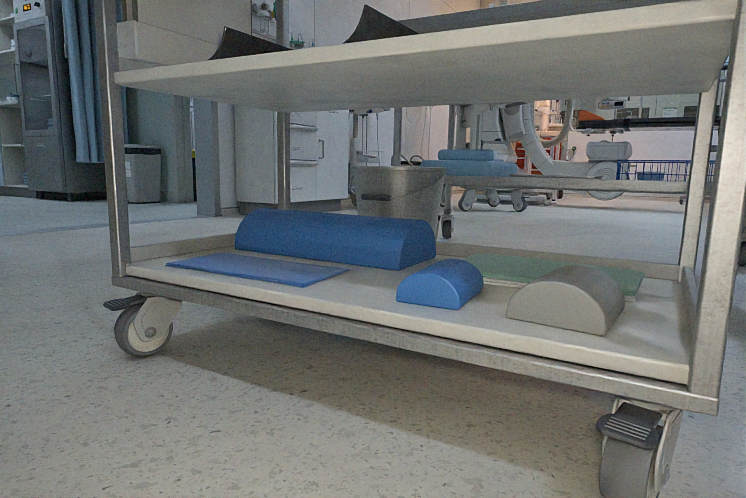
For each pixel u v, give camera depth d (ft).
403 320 2.025
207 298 2.527
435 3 20.243
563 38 1.616
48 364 2.829
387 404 2.435
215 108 10.913
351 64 2.091
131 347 2.868
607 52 1.790
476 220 11.632
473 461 1.973
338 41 14.683
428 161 6.558
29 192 15.827
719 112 20.691
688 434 2.214
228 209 11.556
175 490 1.758
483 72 2.200
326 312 2.217
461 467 1.931
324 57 2.047
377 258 2.949
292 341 3.288
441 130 22.096
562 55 1.850
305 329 3.537
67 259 5.904
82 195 17.323
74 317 3.698
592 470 1.930
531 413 2.376
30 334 3.314
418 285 2.151
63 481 1.795
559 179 5.485
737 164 1.381
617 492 1.595
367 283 2.560
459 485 1.820
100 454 1.966
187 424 2.207
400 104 3.339
